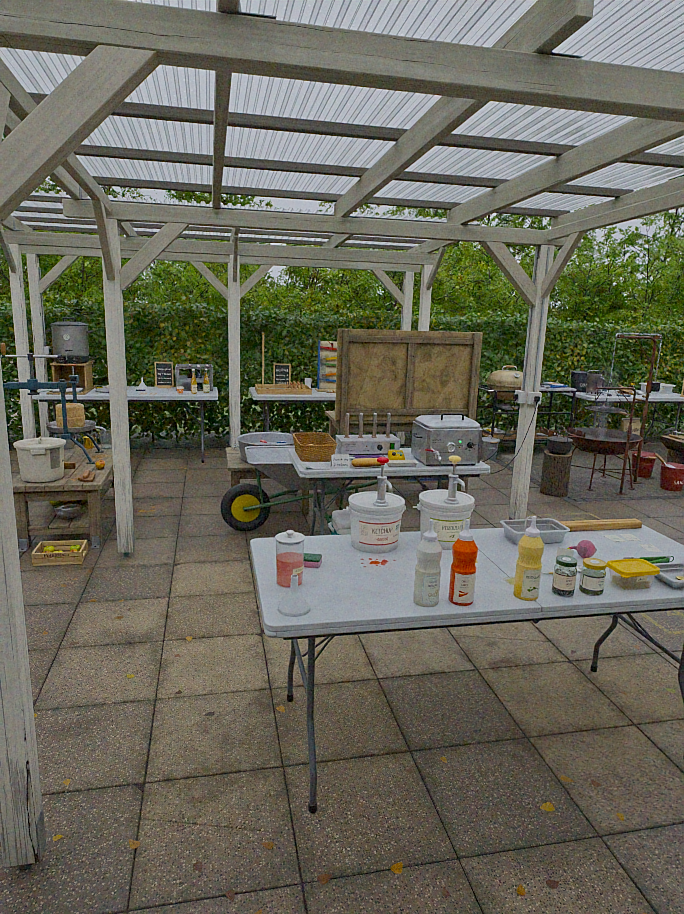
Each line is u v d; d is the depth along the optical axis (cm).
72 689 277.4
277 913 178.2
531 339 444.1
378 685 288.1
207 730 253.7
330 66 151.9
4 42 141.3
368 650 317.4
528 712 272.2
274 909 179.4
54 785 222.3
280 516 515.7
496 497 589.9
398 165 277.6
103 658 302.3
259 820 210.4
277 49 148.7
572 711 274.0
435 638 331.3
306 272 2155.8
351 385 525.3
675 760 245.6
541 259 430.0
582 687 292.0
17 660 170.7
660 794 227.8
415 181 354.4
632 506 576.2
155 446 749.2
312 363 762.6
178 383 686.4
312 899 182.8
